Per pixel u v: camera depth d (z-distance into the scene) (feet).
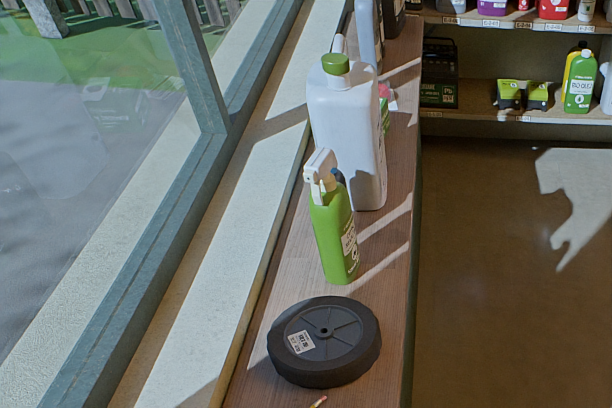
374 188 3.809
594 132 9.209
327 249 3.190
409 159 4.456
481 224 7.546
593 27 6.925
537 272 6.958
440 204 7.783
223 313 3.054
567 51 8.218
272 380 2.895
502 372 5.817
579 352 6.094
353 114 3.395
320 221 3.042
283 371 2.807
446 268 6.873
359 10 4.966
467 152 8.786
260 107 4.602
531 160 8.778
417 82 5.388
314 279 3.431
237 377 2.892
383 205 3.994
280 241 3.647
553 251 7.270
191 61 3.636
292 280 3.410
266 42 5.096
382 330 3.189
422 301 6.445
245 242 3.465
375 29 5.111
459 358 5.901
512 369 5.855
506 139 9.161
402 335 3.178
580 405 5.605
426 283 6.659
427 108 7.594
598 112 7.917
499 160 8.703
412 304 5.544
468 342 6.066
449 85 7.388
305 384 2.824
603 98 7.854
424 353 5.911
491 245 7.254
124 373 2.737
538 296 6.659
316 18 5.952
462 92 8.004
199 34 3.600
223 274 3.259
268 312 3.215
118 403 2.629
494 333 6.189
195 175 3.644
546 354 6.036
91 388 2.504
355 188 3.777
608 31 6.979
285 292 3.335
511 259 7.092
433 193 7.950
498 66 8.306
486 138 9.131
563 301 6.633
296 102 4.714
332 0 6.335
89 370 2.567
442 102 7.552
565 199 8.114
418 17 6.499
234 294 3.157
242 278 3.249
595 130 9.184
